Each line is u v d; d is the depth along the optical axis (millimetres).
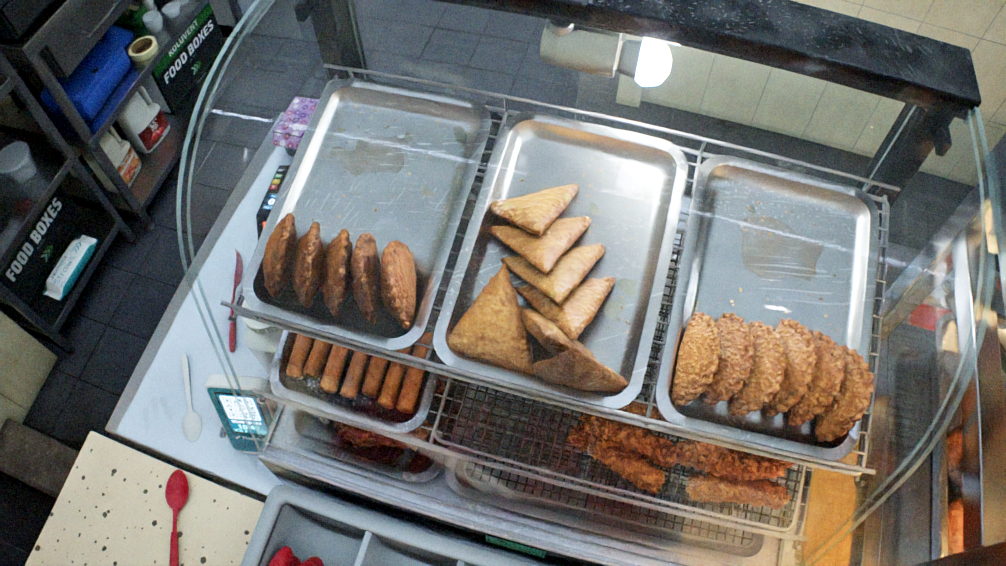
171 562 866
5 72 1492
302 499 830
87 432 1845
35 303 1918
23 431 1766
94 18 1689
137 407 1005
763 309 610
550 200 628
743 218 643
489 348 600
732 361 562
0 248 1630
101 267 2150
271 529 817
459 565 794
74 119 1738
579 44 584
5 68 1486
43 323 1824
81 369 1952
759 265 625
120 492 927
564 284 582
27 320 1887
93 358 1972
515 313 598
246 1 2557
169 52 2206
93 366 1958
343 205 680
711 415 579
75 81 1834
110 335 2014
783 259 626
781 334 579
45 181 1748
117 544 886
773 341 563
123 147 2100
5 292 1654
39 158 1796
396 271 584
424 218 668
